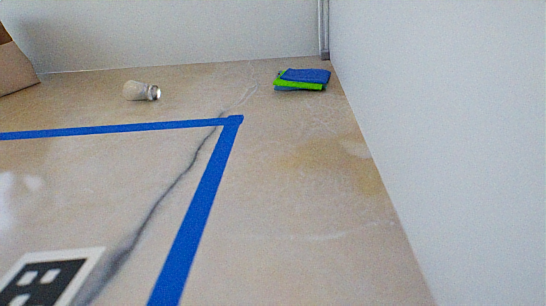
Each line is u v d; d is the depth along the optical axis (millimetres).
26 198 341
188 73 753
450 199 180
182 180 356
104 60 818
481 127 144
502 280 136
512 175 124
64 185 359
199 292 228
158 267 250
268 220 291
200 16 767
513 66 119
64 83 732
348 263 244
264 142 426
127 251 267
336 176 347
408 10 225
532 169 113
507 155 127
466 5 149
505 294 134
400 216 280
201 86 658
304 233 274
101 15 752
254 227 284
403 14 236
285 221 289
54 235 288
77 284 240
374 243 260
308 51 839
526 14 111
